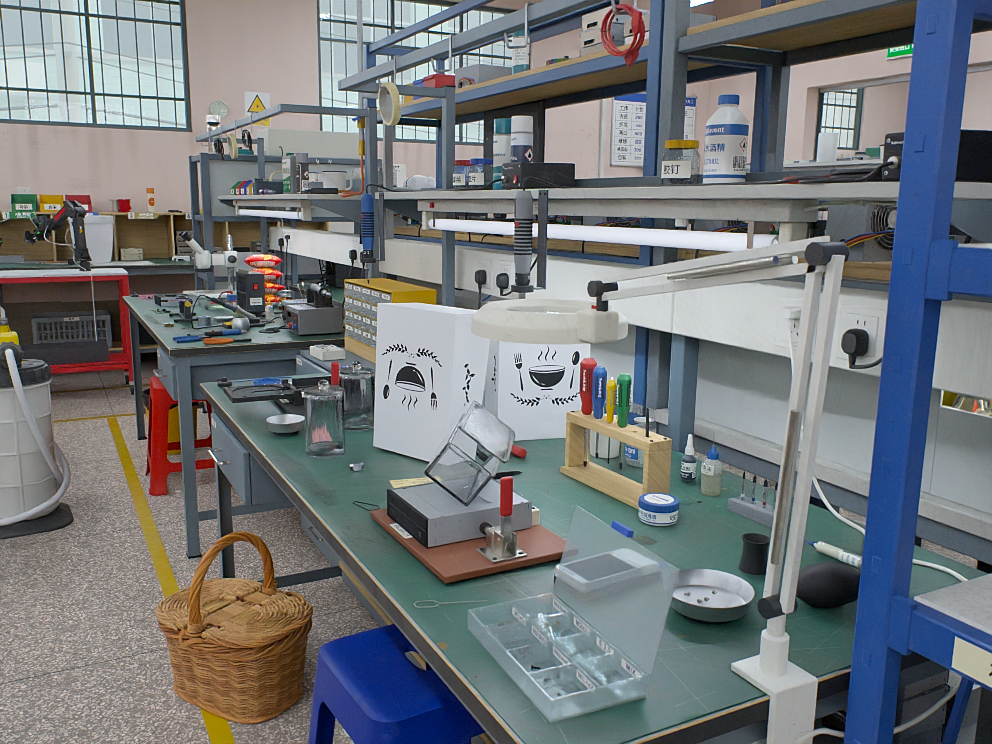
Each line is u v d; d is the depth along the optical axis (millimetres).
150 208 6355
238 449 1945
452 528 1189
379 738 1307
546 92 2699
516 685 869
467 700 874
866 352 1304
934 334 787
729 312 1567
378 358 1665
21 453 3162
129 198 6442
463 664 907
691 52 1828
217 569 2908
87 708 2104
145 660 2327
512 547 1151
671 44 1801
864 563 849
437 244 2806
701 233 1300
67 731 2012
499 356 1731
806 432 818
